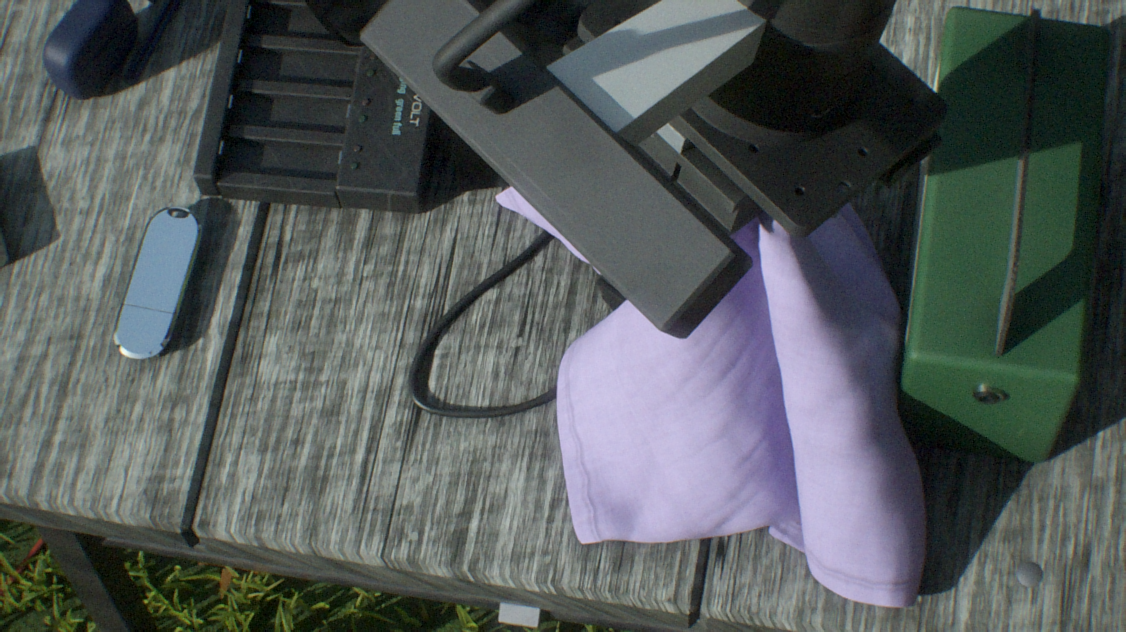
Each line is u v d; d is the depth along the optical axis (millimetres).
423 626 1644
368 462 892
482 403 899
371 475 890
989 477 874
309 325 917
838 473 825
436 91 616
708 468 848
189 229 927
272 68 957
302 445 896
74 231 941
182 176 948
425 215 934
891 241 917
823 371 813
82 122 961
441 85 616
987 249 813
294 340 915
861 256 867
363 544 878
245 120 948
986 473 875
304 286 924
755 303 830
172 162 951
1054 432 840
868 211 923
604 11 707
